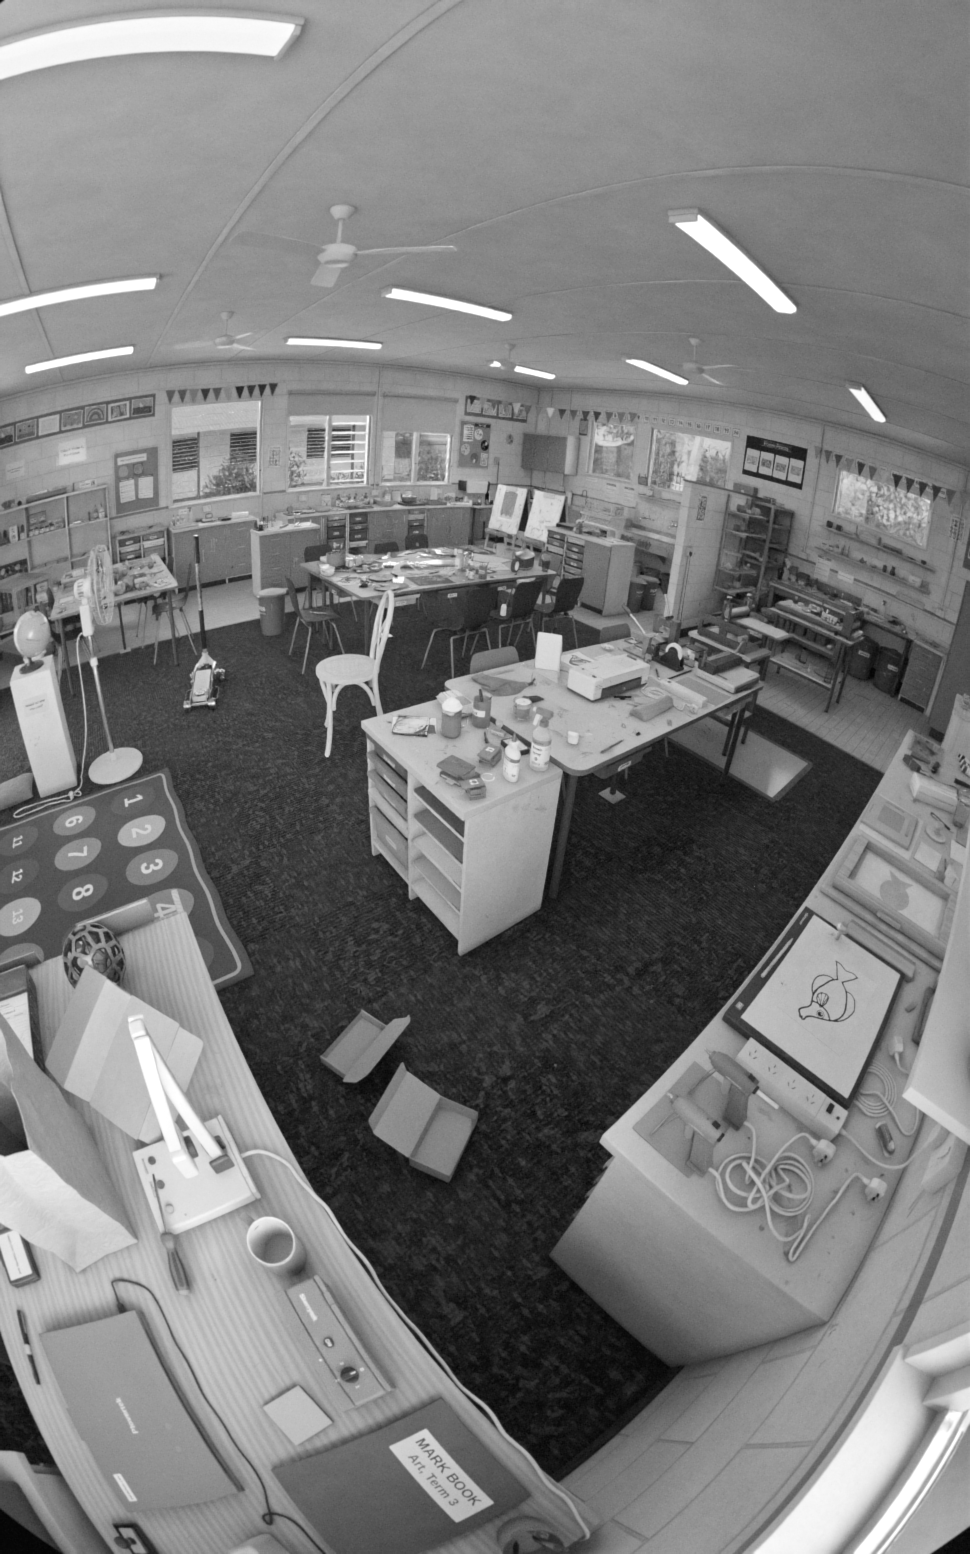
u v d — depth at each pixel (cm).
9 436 406.9
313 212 179.7
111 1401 26.4
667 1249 75.3
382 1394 40.5
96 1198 49.2
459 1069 171.2
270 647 476.2
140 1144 70.2
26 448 432.2
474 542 920.6
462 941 210.9
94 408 476.0
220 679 408.0
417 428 804.1
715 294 253.5
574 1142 150.3
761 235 156.6
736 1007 102.0
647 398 757.2
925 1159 60.5
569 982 207.1
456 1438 38.3
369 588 413.8
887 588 560.9
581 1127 154.9
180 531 589.9
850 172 82.5
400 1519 24.4
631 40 57.6
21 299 157.7
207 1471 23.0
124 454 532.9
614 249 220.3
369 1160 139.1
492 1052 178.1
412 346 573.6
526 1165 142.9
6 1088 52.3
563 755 213.6
